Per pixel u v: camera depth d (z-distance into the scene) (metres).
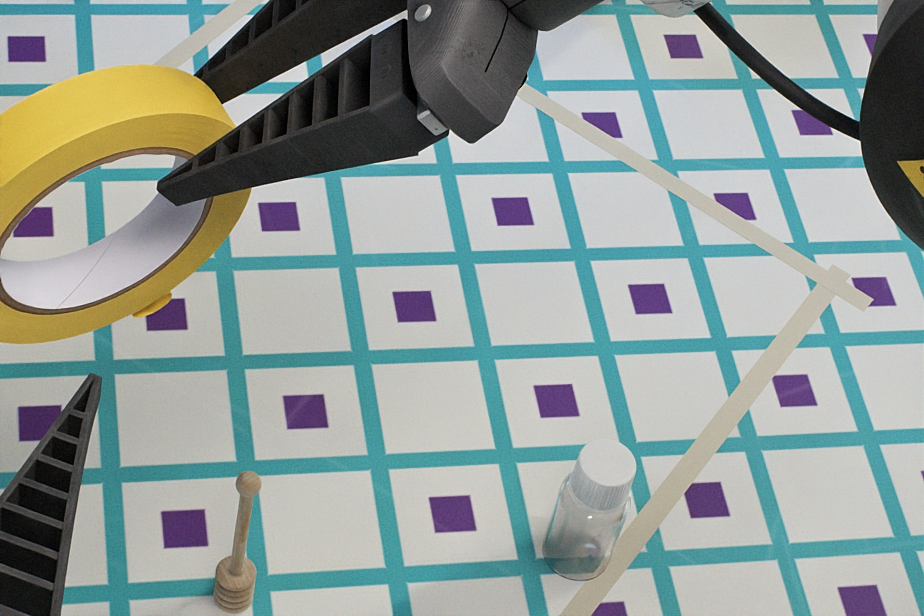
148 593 1.016
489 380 1.135
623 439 1.123
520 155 1.251
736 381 1.162
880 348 1.194
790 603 1.070
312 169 0.639
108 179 1.188
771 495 1.114
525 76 0.612
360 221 1.197
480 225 1.209
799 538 1.098
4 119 0.633
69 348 1.106
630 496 1.099
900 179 0.518
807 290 1.215
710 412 1.145
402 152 0.617
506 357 1.148
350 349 1.135
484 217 1.214
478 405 1.123
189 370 1.108
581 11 0.617
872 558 1.097
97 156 0.640
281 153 0.635
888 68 0.512
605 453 1.008
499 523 1.075
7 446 1.059
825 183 1.276
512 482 1.093
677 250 1.220
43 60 1.242
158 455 1.070
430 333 1.151
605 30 1.336
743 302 1.201
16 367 1.092
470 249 1.196
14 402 1.078
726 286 1.207
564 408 1.131
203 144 0.667
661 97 1.303
